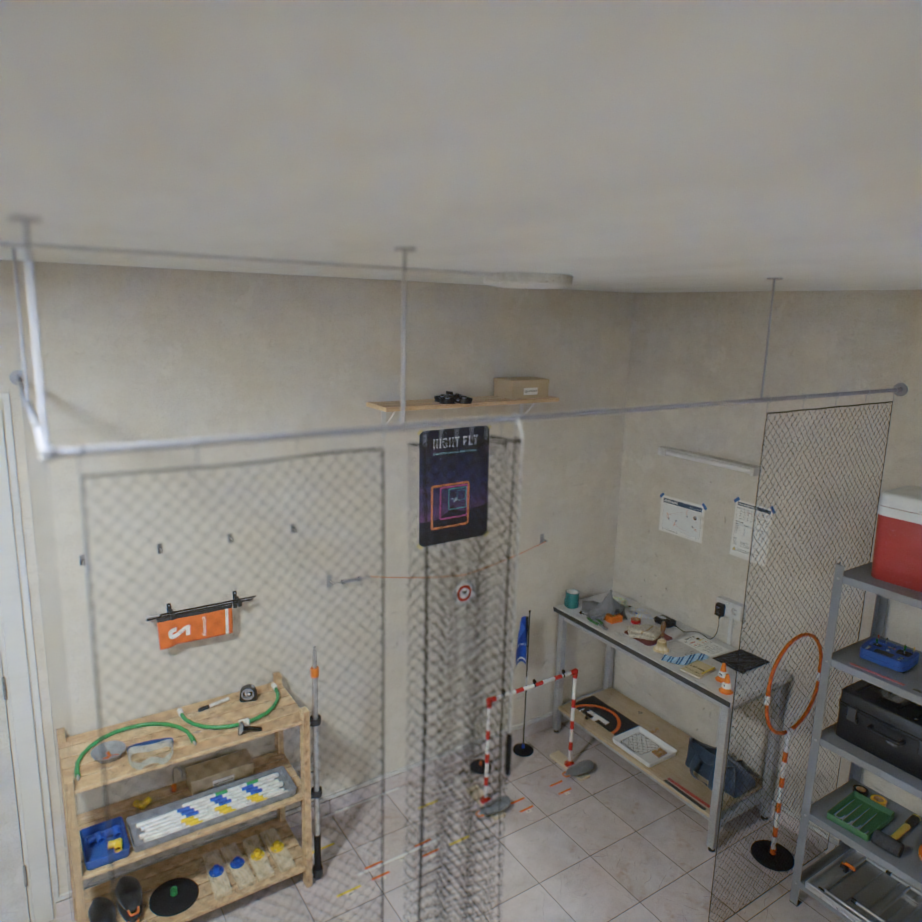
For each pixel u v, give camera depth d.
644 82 0.416
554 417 1.878
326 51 0.380
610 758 4.010
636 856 3.286
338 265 2.097
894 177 0.669
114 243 1.628
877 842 2.750
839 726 2.875
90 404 2.617
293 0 0.318
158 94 0.465
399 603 3.536
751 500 3.517
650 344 3.973
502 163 0.651
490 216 1.010
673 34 0.345
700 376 3.709
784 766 3.208
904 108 0.454
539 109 0.477
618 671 4.415
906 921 2.809
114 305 2.601
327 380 3.112
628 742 3.853
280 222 1.145
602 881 3.136
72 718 2.780
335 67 0.404
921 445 2.843
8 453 2.492
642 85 0.422
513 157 0.625
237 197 0.895
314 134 0.561
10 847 2.740
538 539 3.977
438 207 0.936
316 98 0.465
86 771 2.555
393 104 0.474
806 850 3.351
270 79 0.429
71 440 2.603
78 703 2.782
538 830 3.436
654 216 0.968
